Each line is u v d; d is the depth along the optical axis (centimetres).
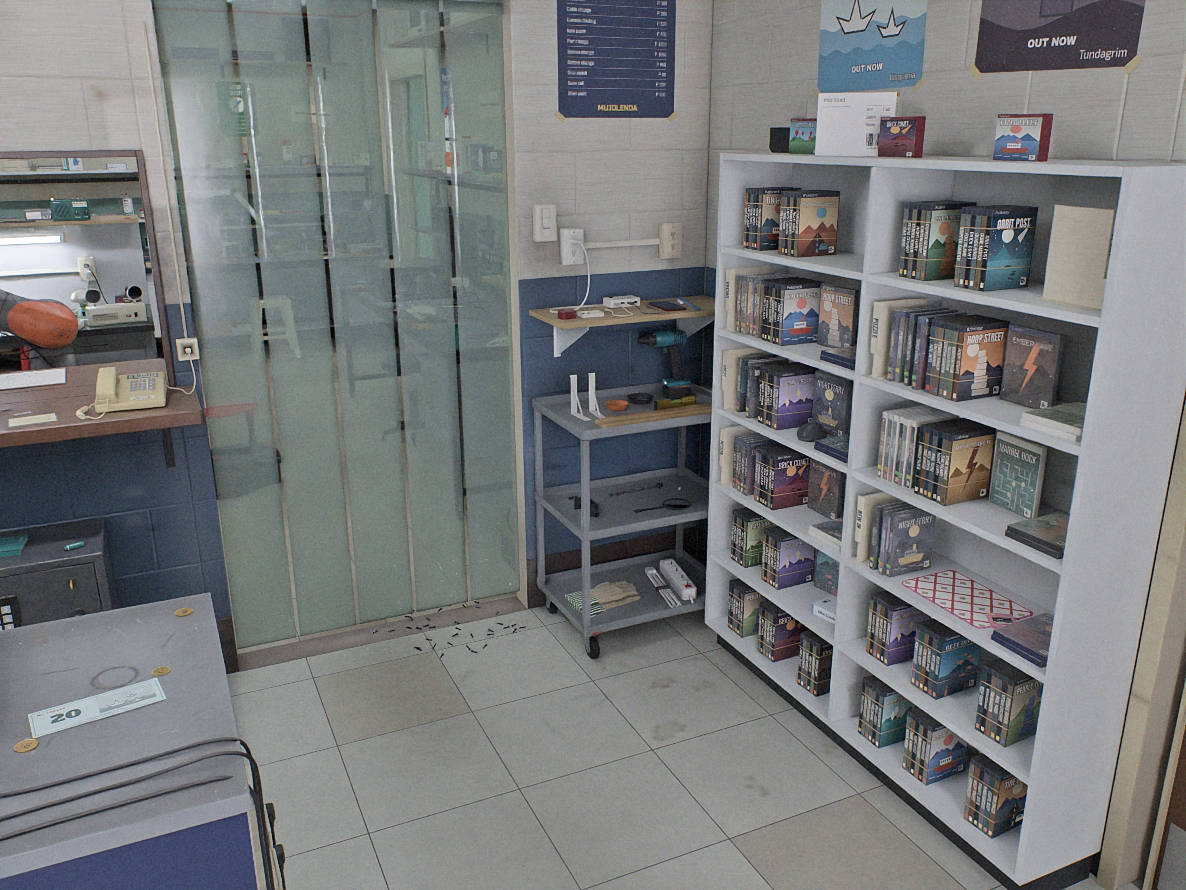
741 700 298.1
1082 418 193.2
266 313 798.6
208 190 755.3
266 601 362.5
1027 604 230.0
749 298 283.8
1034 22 211.1
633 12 310.3
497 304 521.4
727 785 259.5
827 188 278.7
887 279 226.4
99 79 254.6
